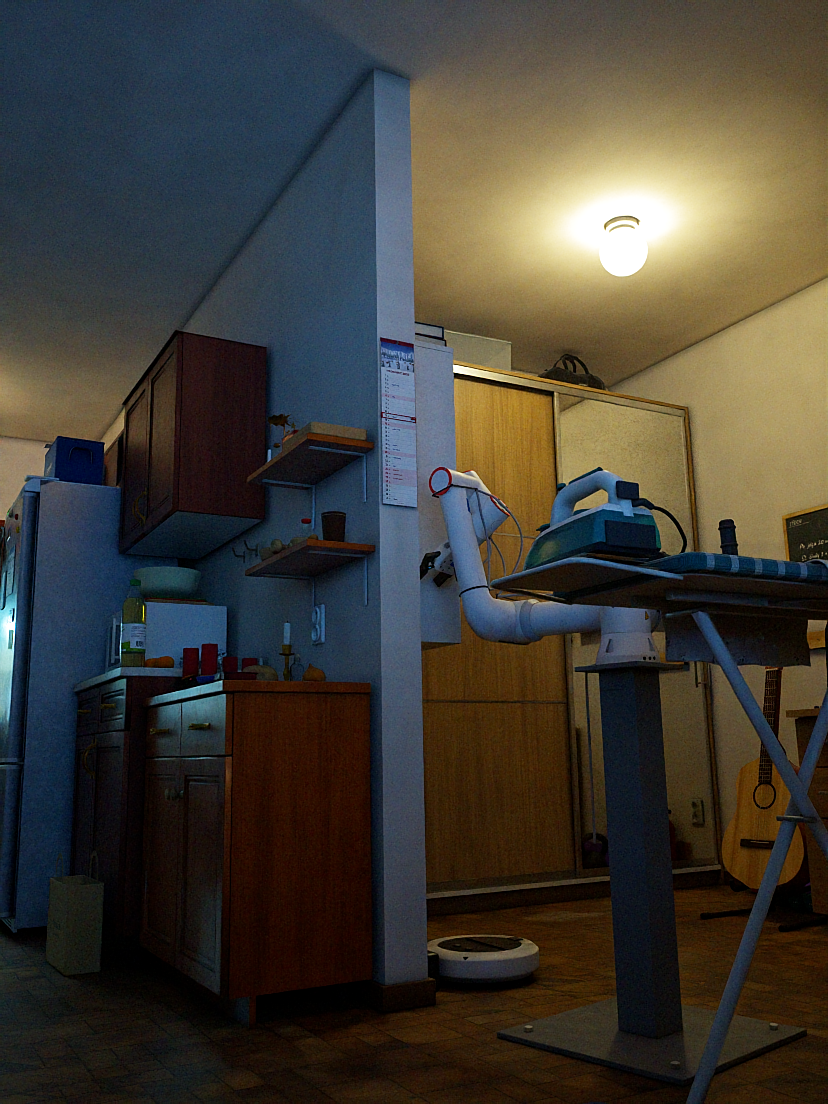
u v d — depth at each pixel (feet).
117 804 10.115
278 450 11.164
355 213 9.768
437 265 13.580
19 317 14.901
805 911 12.315
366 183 9.590
